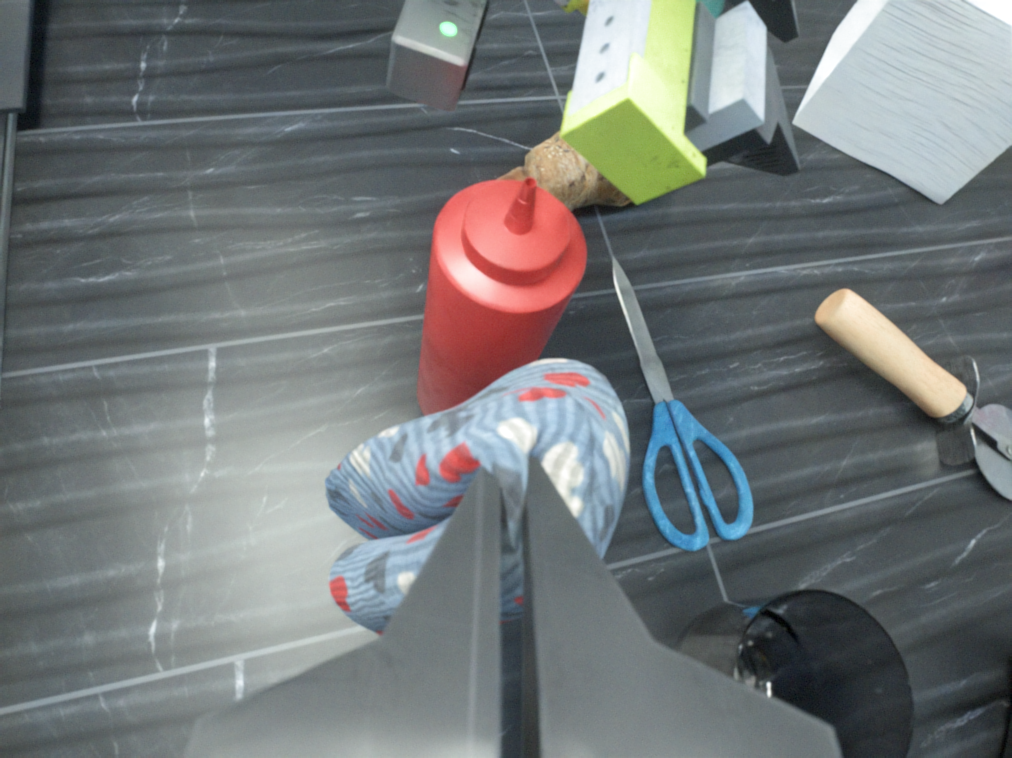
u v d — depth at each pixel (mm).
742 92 161
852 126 475
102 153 384
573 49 488
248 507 321
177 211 378
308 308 368
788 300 430
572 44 490
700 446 377
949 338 442
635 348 395
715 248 436
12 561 293
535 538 105
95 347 338
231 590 305
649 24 156
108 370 335
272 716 76
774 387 402
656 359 390
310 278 376
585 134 153
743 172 468
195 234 374
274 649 299
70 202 368
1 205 351
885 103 449
